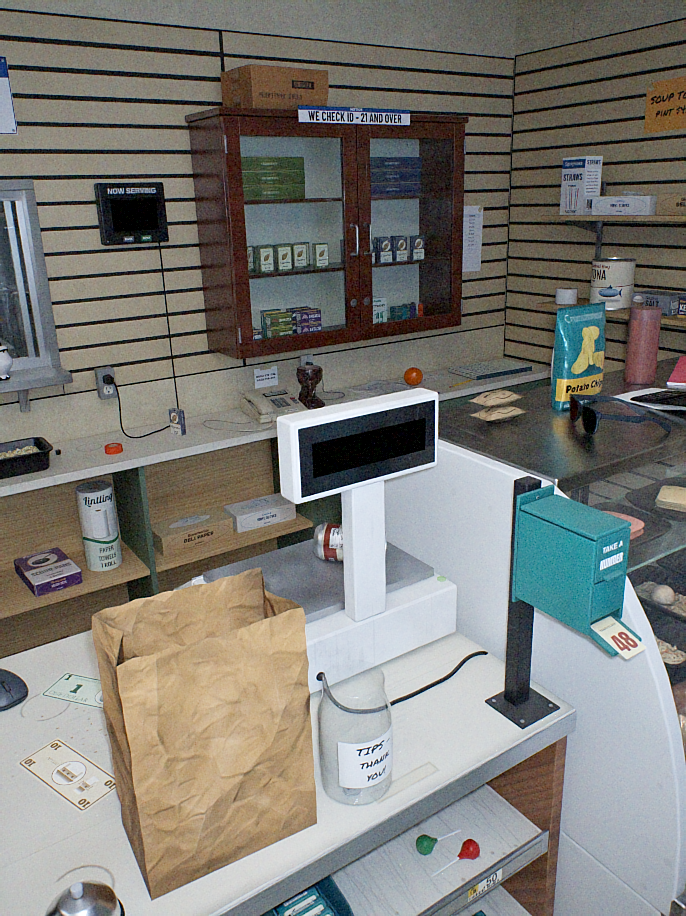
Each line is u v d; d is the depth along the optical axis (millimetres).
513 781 1248
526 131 3249
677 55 2638
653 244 2861
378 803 962
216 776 839
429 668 1232
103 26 2310
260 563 1339
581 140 3029
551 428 1382
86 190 2399
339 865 913
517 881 1294
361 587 1159
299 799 909
